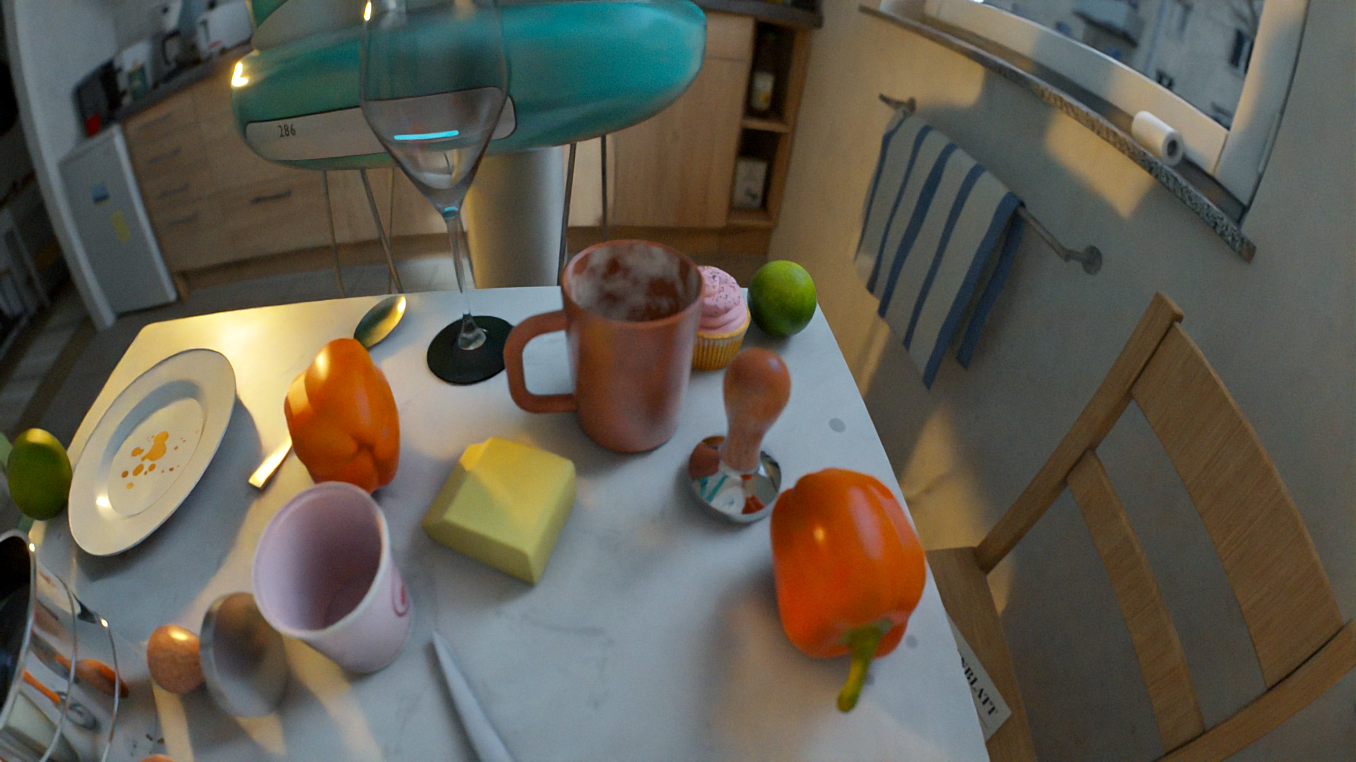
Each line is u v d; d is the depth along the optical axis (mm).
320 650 182
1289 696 133
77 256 1171
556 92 326
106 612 183
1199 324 353
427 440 314
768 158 1829
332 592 235
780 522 242
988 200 628
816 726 219
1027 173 626
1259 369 270
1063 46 558
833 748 212
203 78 1023
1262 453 212
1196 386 292
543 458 273
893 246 925
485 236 735
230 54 1044
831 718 222
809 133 1481
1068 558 574
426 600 245
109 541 200
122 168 1080
